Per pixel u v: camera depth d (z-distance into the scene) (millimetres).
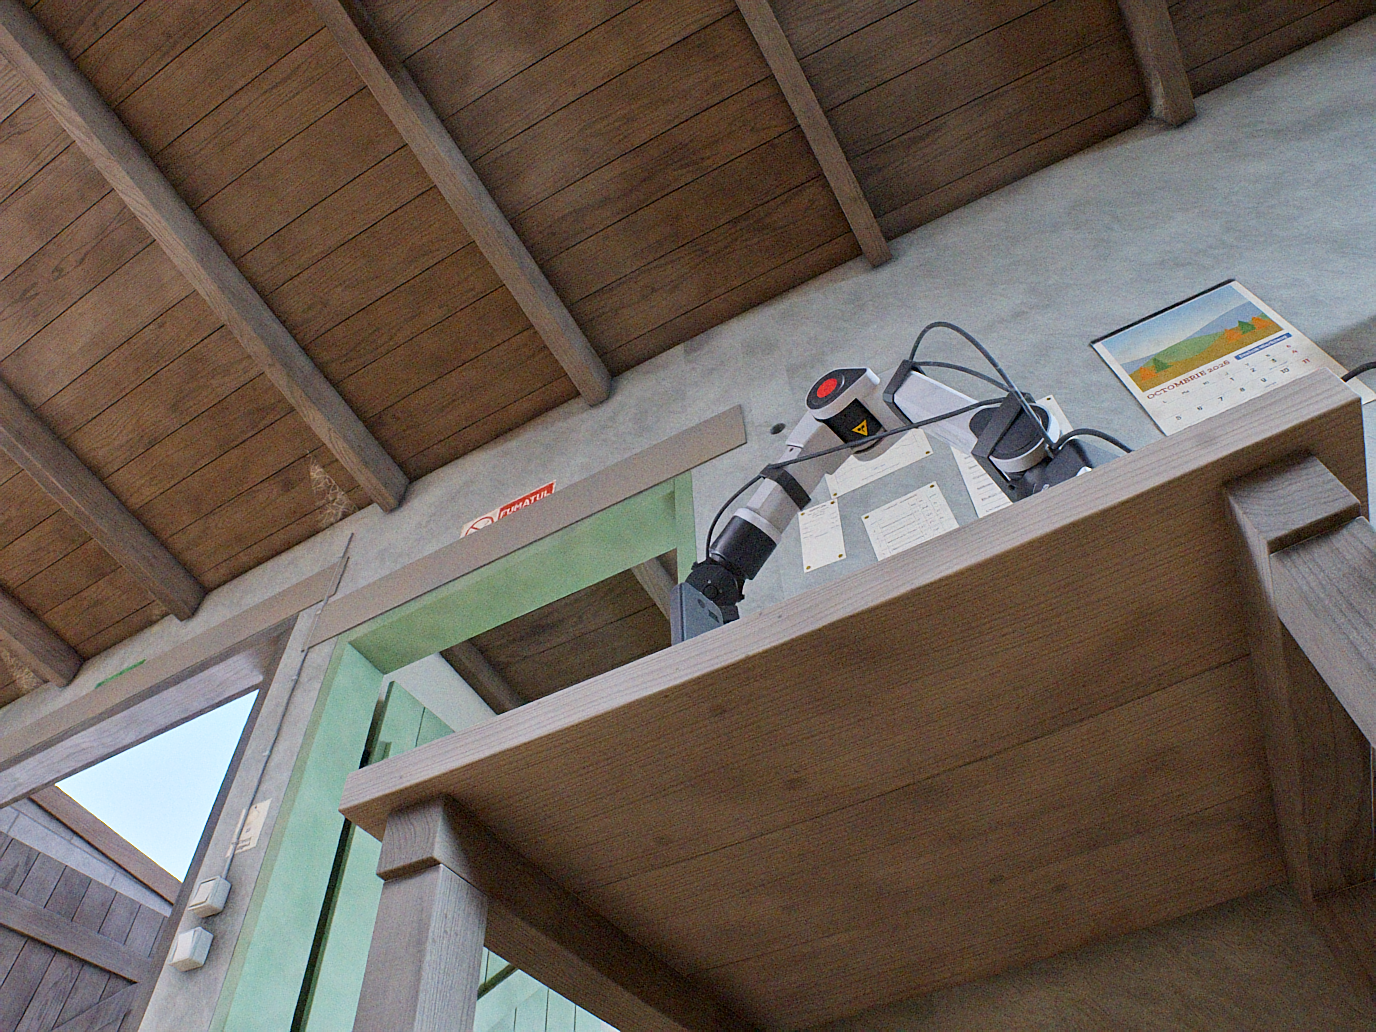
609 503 2139
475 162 2307
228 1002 1547
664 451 2187
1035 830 773
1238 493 533
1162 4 1949
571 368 2489
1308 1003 803
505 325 2566
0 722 3331
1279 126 1905
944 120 2248
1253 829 800
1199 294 1631
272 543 2989
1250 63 2141
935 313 2048
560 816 728
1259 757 728
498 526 2331
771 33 2009
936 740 686
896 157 2304
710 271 2482
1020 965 943
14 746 3039
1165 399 1488
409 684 2670
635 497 2113
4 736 3189
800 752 687
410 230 2406
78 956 3193
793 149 2296
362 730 2219
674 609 783
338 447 2621
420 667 2756
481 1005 2089
